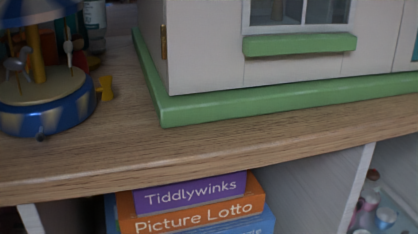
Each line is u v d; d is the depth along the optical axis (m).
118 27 0.810
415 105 0.372
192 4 0.287
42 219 0.281
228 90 0.342
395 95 0.394
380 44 0.372
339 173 0.411
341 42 0.333
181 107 0.310
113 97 0.361
